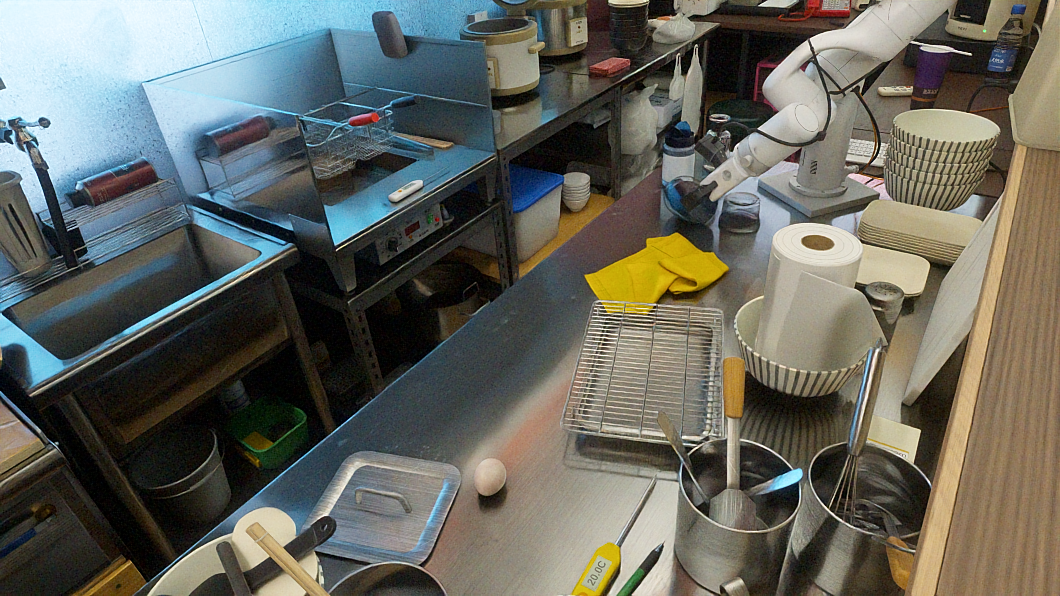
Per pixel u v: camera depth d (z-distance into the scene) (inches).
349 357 81.36
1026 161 31.96
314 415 84.23
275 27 71.60
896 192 52.36
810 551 27.26
